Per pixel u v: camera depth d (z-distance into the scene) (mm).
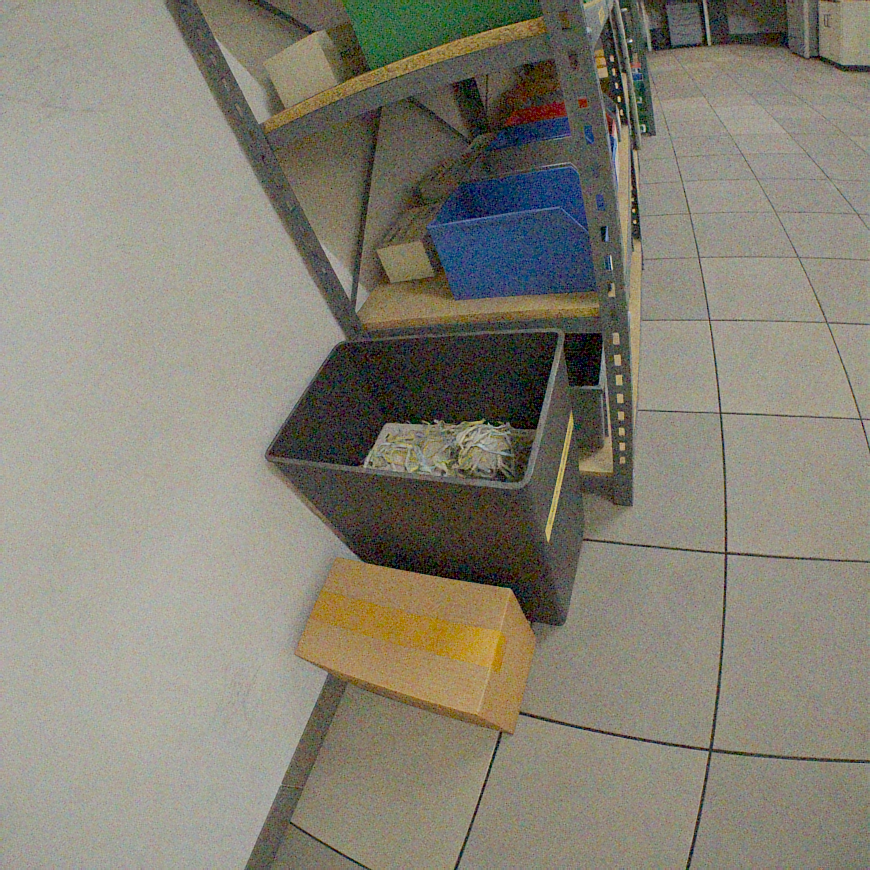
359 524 656
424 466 659
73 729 352
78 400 386
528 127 844
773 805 426
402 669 553
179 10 386
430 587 624
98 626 398
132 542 443
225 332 554
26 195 310
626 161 853
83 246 374
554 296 601
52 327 355
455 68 387
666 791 505
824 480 706
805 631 565
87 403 395
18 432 330
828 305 965
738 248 1248
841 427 753
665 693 603
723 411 900
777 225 1261
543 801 559
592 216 461
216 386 547
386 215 867
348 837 596
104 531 413
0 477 314
